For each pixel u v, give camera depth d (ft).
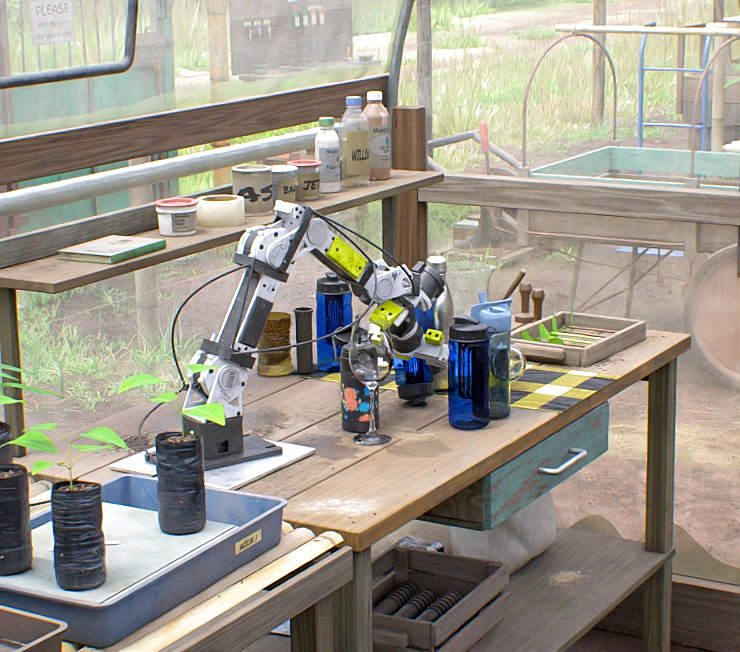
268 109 12.851
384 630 10.987
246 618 8.076
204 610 7.926
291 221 10.174
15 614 7.367
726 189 20.966
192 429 9.920
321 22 31.823
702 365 21.284
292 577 8.759
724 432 19.526
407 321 10.519
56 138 10.848
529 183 13.744
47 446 7.699
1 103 26.000
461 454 10.128
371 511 9.186
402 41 14.119
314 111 13.400
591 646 13.888
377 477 9.738
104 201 28.286
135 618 7.658
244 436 10.344
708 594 13.699
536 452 10.720
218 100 29.685
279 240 9.901
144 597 7.695
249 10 29.906
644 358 12.227
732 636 13.670
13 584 7.733
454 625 11.132
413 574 12.218
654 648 13.324
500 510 10.352
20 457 10.197
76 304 26.461
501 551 12.690
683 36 36.117
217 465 9.823
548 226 22.244
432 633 10.893
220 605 7.998
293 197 12.108
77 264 10.196
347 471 9.851
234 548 8.327
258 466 9.856
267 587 8.907
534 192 13.739
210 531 8.361
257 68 29.808
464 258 29.100
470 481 9.927
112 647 7.570
